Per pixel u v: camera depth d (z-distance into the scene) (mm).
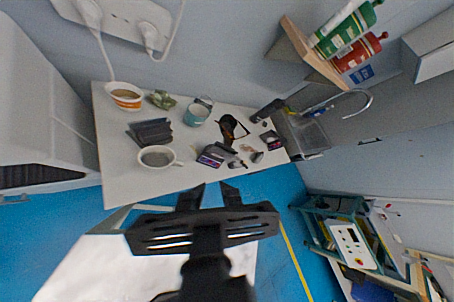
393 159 1279
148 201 898
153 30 257
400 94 740
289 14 309
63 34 259
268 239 1302
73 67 326
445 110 640
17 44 188
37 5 215
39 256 600
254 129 692
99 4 211
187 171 411
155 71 388
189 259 82
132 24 245
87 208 735
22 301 541
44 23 238
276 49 376
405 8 355
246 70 461
